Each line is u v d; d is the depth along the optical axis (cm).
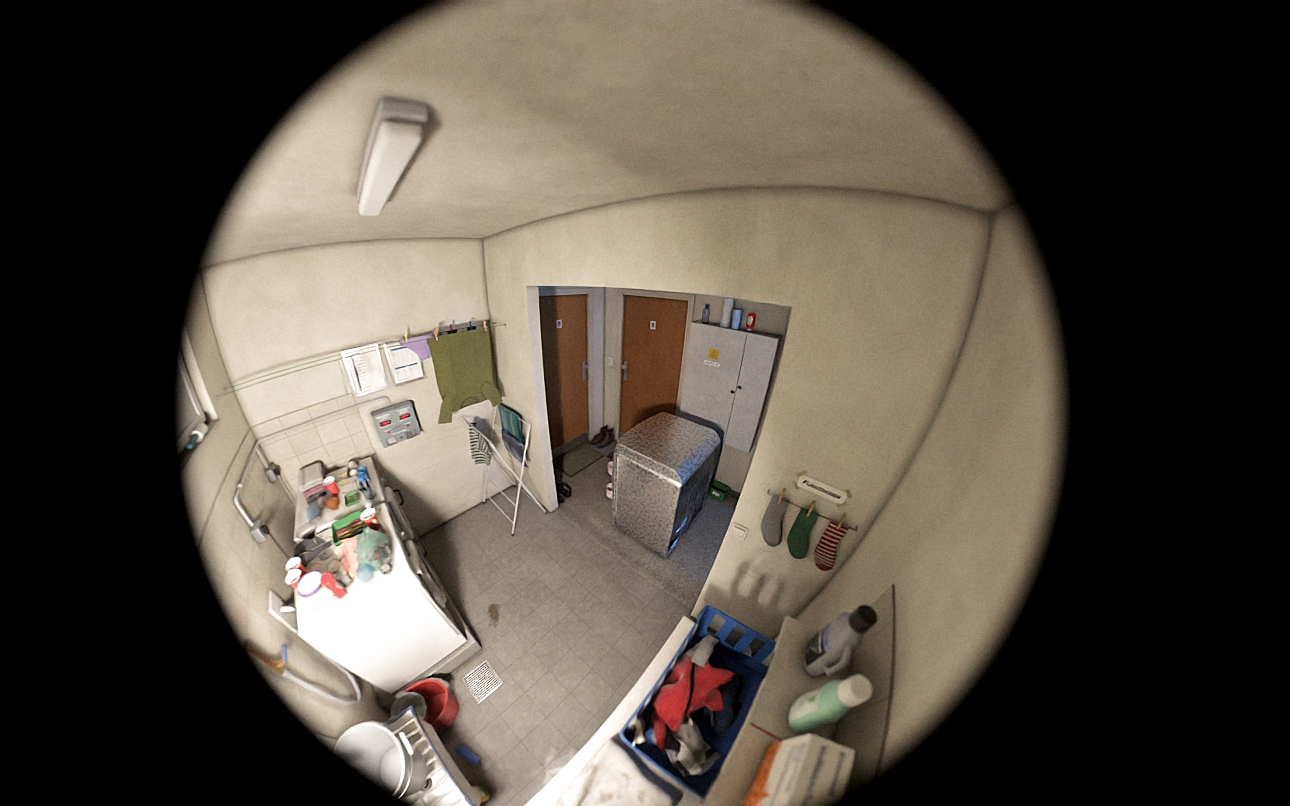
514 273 174.9
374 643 85.3
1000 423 31.4
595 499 283.2
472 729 97.5
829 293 72.9
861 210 58.1
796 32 16.1
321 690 53.3
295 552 86.5
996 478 29.1
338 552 91.4
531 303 178.6
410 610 99.6
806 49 18.4
